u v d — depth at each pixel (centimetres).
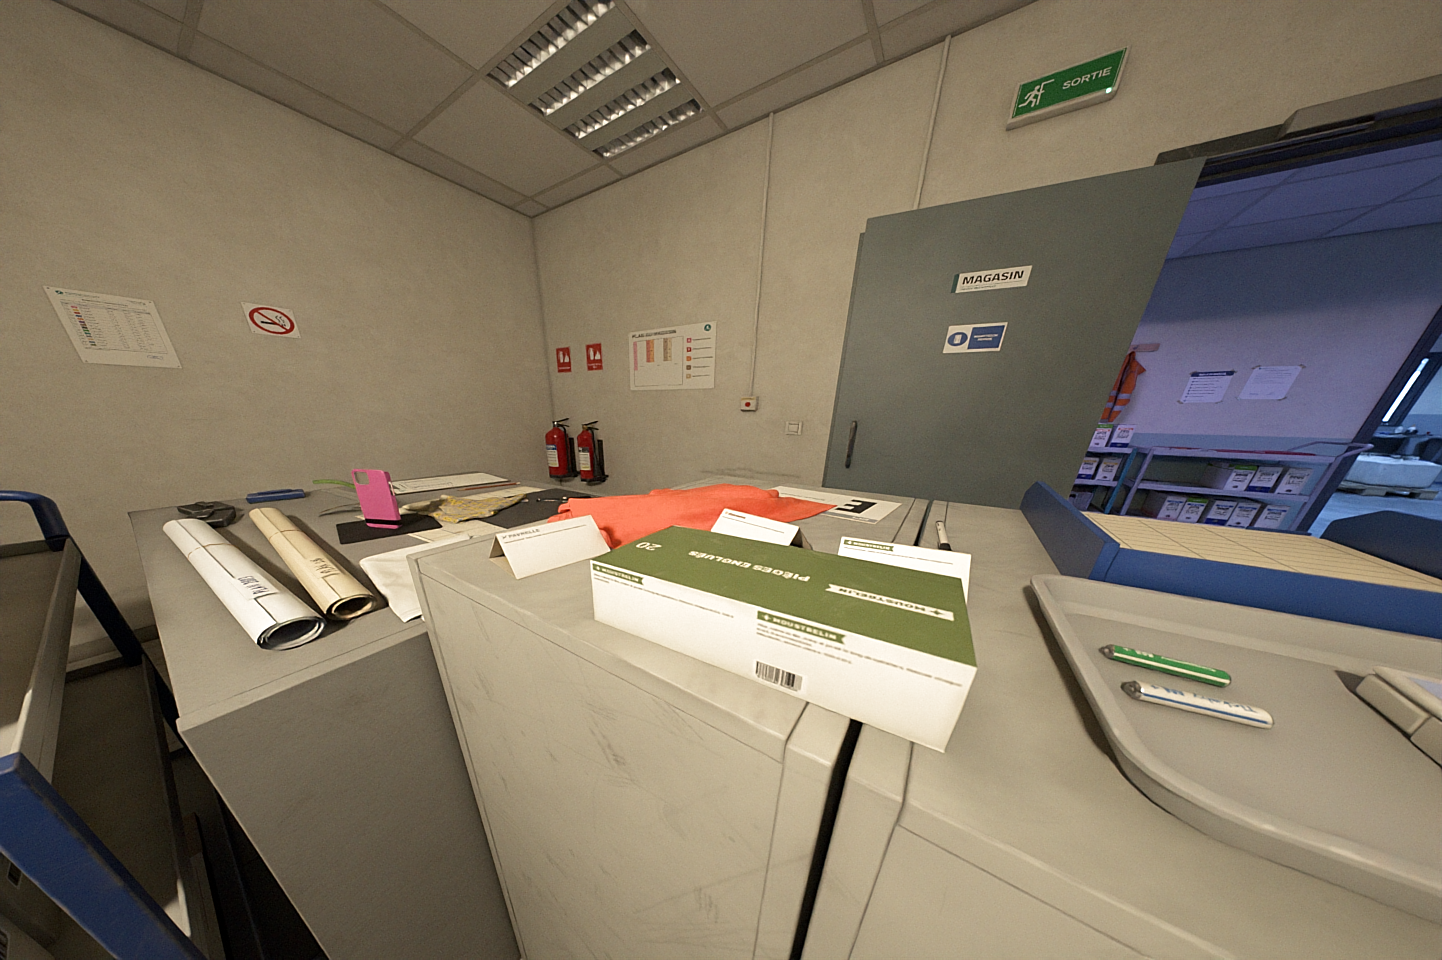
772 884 19.6
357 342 184.9
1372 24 85.7
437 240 201.8
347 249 175.0
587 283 229.5
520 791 38.9
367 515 73.3
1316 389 270.9
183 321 143.5
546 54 129.1
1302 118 90.3
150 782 54.7
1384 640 20.9
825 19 115.8
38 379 123.6
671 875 26.0
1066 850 12.4
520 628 27.7
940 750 15.9
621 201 201.1
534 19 116.8
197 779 83.0
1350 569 33.5
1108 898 11.2
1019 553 38.8
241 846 82.3
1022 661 21.8
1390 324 248.8
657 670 20.7
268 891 74.7
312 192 162.5
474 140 169.9
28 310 119.9
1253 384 284.9
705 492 55.5
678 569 22.5
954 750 16.0
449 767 46.2
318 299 171.0
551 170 190.6
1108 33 104.8
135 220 131.2
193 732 28.2
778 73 134.5
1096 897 11.3
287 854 34.7
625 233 205.3
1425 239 234.6
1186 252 276.6
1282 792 14.1
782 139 153.6
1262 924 10.6
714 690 19.3
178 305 141.9
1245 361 283.9
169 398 144.8
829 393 172.0
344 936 40.5
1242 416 292.0
